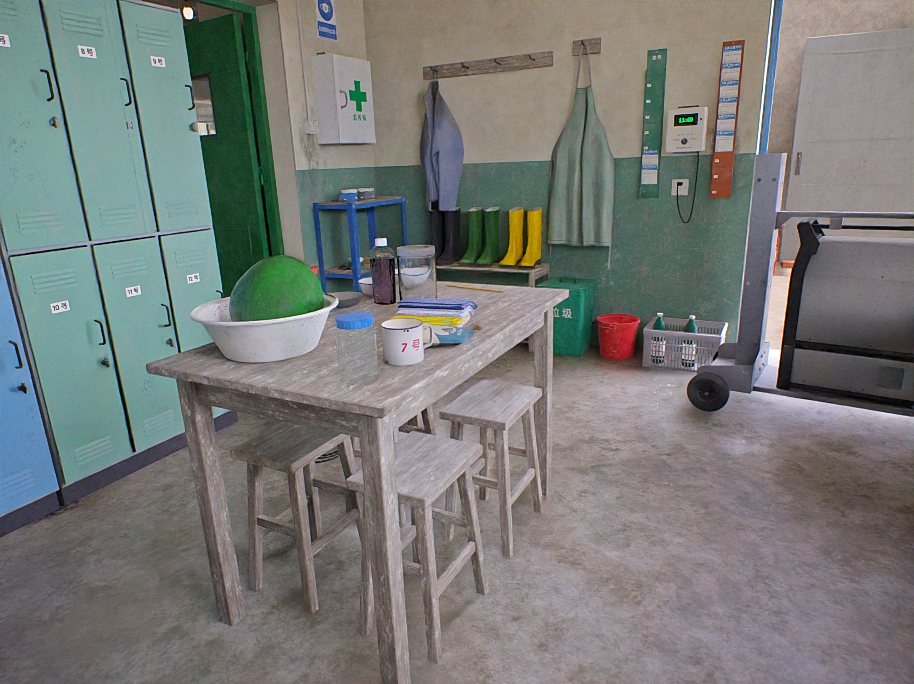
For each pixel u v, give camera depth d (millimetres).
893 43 5552
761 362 2897
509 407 1828
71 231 2127
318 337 1458
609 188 3543
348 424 1231
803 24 5927
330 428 1259
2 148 1915
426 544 1415
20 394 2038
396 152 4232
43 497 2173
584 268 3829
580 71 3520
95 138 2166
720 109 3213
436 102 3857
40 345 2077
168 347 2520
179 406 2598
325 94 3684
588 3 3402
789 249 6324
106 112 2191
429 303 1643
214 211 4018
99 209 2206
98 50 2143
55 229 2077
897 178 5826
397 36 3992
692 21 3193
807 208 6162
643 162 3465
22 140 1962
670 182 3457
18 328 2024
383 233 4467
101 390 2285
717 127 3243
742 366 2745
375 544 1270
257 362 1382
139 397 2427
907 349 2418
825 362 2599
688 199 3437
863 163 5889
